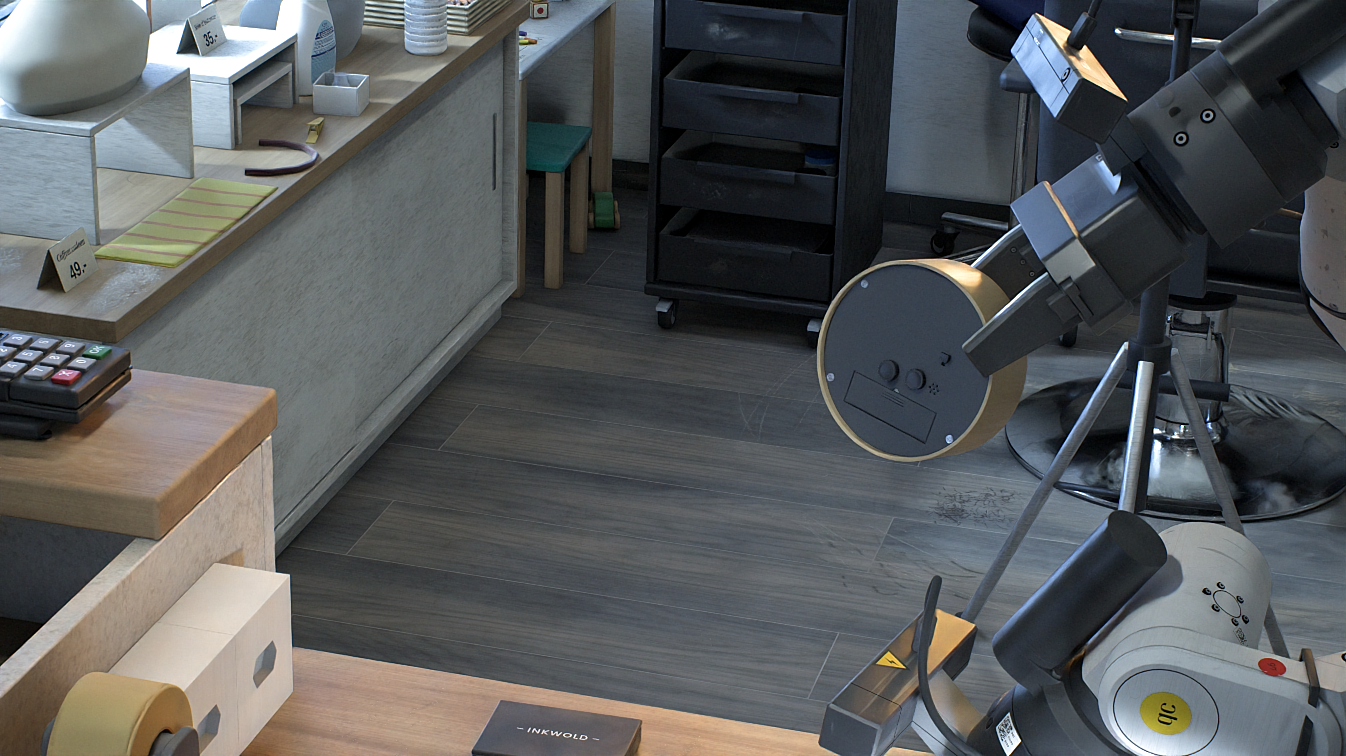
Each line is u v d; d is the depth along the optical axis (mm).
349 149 3975
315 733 1829
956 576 4055
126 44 3567
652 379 4715
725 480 4343
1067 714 1285
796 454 4444
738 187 4791
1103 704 1247
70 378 1765
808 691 3721
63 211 3526
